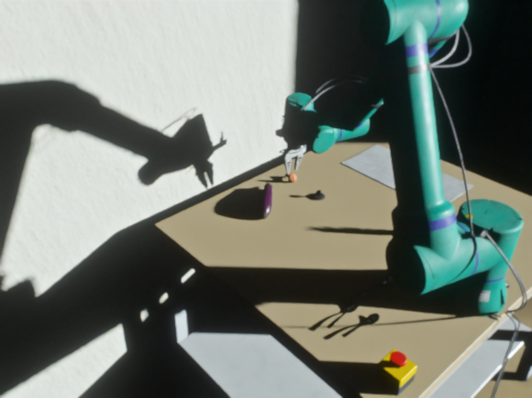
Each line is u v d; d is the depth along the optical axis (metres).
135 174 1.858
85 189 1.741
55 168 1.637
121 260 1.977
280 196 2.035
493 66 3.602
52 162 1.622
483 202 1.509
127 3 1.587
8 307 1.728
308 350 1.428
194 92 1.895
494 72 3.612
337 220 1.911
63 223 1.737
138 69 1.698
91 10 1.521
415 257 1.349
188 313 2.393
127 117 1.741
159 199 1.985
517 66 3.498
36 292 1.776
